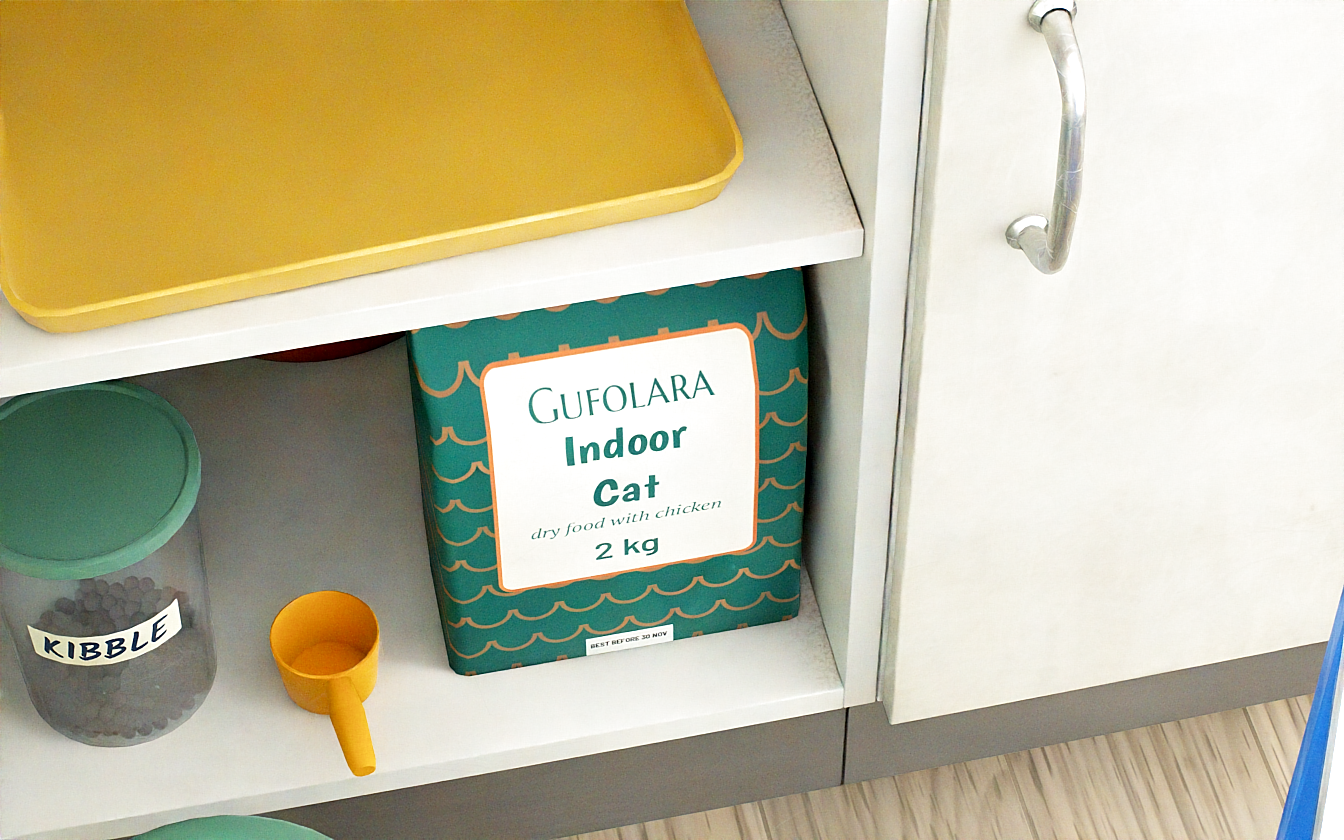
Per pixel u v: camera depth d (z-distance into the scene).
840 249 1.374
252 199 1.377
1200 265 1.390
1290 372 1.463
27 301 1.331
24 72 1.435
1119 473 1.492
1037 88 1.282
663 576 1.581
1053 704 1.755
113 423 1.517
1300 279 1.413
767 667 1.618
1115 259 1.374
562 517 1.527
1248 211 1.369
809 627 1.636
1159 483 1.506
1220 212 1.366
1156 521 1.529
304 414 1.739
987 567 1.526
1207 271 1.394
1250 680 1.783
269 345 1.340
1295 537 1.566
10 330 1.329
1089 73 1.282
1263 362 1.453
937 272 1.354
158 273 1.346
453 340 1.462
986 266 1.358
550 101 1.418
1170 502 1.519
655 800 1.738
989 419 1.439
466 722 1.595
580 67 1.434
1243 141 1.334
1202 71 1.296
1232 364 1.449
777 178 1.389
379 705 1.603
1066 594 1.558
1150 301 1.401
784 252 1.368
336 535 1.679
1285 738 1.788
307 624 1.613
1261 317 1.427
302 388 1.752
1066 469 1.481
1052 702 1.753
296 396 1.748
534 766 1.687
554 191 1.379
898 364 1.423
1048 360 1.416
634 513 1.536
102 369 1.328
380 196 1.377
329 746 1.585
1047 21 1.243
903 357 1.423
